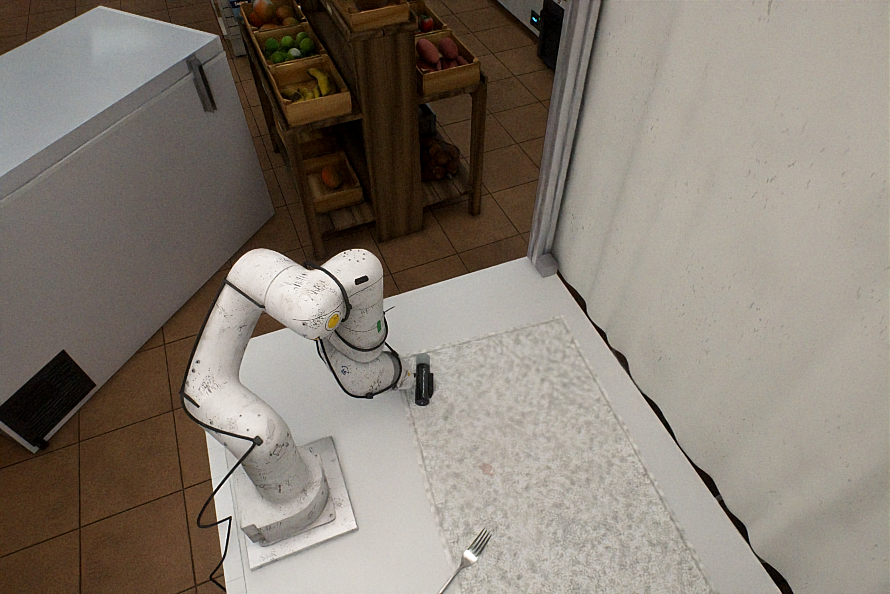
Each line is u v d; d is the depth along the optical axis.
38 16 4.097
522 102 3.296
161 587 1.658
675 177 0.853
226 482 1.014
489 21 3.963
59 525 1.775
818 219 0.648
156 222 2.071
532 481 1.001
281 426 0.781
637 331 1.099
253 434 0.751
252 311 0.790
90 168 1.763
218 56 2.071
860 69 0.561
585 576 0.901
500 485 0.997
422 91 2.112
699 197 0.827
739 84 0.705
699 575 0.900
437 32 2.279
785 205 0.690
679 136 0.825
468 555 0.921
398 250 2.534
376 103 2.048
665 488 0.995
